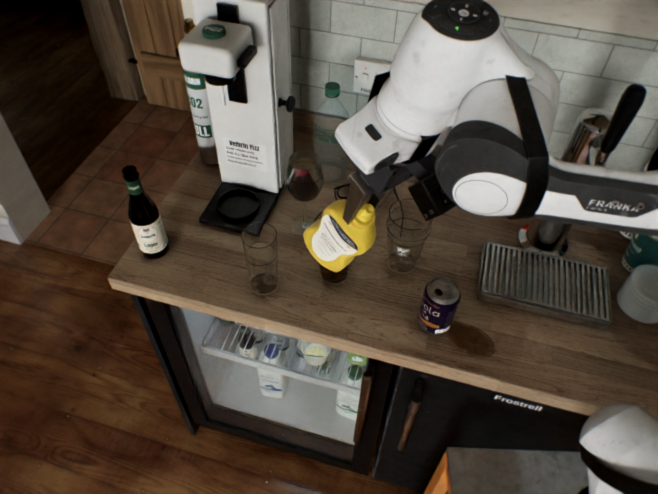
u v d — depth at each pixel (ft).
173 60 9.111
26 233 7.818
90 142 9.362
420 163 2.063
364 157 1.927
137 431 5.973
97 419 6.053
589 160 3.031
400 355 3.286
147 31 8.927
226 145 3.894
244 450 5.862
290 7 3.990
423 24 1.622
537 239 3.798
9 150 7.156
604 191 1.530
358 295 3.576
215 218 3.929
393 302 3.545
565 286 3.563
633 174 1.538
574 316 3.411
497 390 3.260
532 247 3.856
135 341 6.738
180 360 4.594
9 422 6.003
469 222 4.053
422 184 1.997
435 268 3.746
